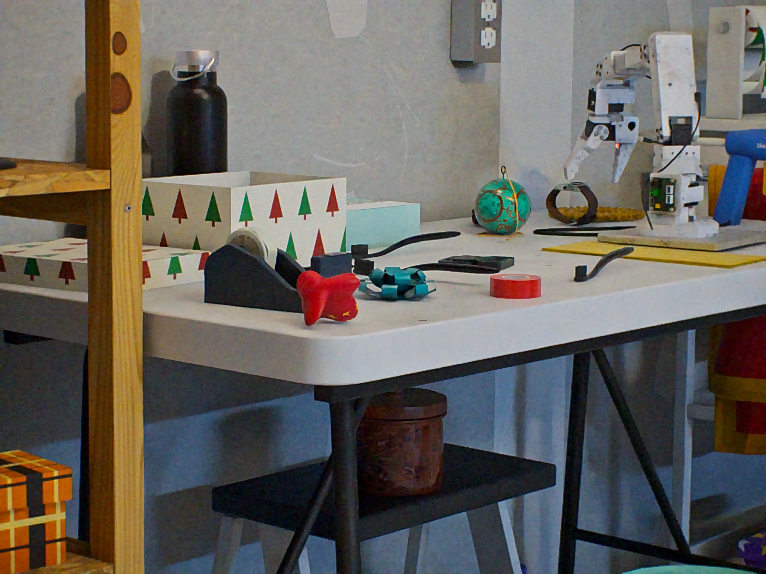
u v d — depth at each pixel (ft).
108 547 6.079
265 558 7.469
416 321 5.914
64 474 6.020
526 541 9.843
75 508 7.564
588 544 10.273
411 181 8.898
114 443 6.016
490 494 7.770
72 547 6.254
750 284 7.290
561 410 9.967
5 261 6.684
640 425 10.541
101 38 5.873
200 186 6.887
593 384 10.164
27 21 7.162
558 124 9.707
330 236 7.271
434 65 8.941
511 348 6.203
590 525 10.270
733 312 7.584
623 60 8.425
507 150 9.415
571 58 9.739
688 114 8.141
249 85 8.056
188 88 7.456
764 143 8.721
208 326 5.906
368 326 5.806
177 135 7.473
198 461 8.043
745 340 9.254
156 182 7.019
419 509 7.439
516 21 9.369
